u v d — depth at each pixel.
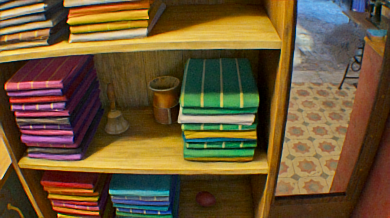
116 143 0.987
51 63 0.879
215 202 1.213
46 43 0.716
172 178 1.070
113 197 1.005
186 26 0.767
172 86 1.059
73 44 0.714
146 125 1.063
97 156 0.937
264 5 0.875
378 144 1.231
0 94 0.824
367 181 1.319
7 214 0.906
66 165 0.904
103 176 1.077
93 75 1.022
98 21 0.686
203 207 1.224
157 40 0.693
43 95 0.810
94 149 0.965
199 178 1.347
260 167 0.874
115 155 0.939
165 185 0.997
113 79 1.109
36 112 0.831
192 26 0.765
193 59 1.003
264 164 0.883
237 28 0.743
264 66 0.931
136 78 1.104
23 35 0.701
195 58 1.011
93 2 0.660
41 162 0.916
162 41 0.687
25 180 0.954
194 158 0.901
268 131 0.880
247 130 0.835
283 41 0.668
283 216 1.488
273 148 0.826
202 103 0.791
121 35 0.702
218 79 0.884
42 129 0.870
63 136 0.877
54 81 0.779
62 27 0.773
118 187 0.991
